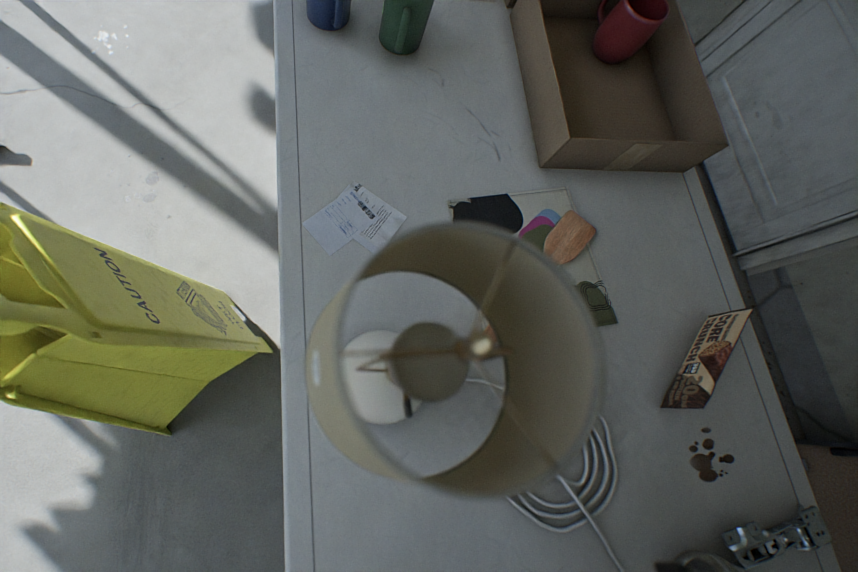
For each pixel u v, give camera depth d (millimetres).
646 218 615
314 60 632
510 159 618
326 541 439
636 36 630
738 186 1480
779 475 519
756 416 539
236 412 1157
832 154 1221
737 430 531
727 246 1524
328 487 455
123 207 1300
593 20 722
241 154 1405
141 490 1073
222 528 1069
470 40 682
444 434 487
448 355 244
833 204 1217
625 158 601
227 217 1330
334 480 458
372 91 627
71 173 1314
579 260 576
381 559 440
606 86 678
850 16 1169
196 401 1153
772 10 1352
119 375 593
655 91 687
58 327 385
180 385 885
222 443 1129
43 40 1451
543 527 465
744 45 1444
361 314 519
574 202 608
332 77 626
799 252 1320
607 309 558
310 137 589
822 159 1245
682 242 609
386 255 256
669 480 501
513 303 286
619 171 635
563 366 239
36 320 364
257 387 1183
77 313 431
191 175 1360
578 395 215
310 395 297
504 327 322
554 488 483
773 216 1382
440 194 586
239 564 1049
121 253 696
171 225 1300
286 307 511
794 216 1315
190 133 1407
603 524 477
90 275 510
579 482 484
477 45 680
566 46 695
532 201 597
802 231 1294
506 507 470
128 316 516
